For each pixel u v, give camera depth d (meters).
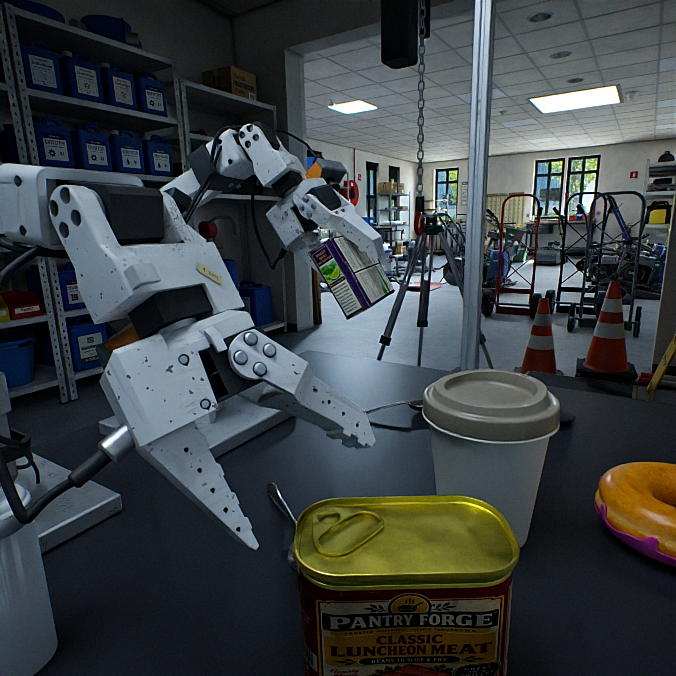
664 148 11.073
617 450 0.470
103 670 0.250
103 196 0.197
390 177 12.993
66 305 2.702
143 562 0.329
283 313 4.365
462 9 3.223
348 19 3.503
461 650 0.207
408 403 0.572
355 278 0.424
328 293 6.830
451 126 8.885
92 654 0.259
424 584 0.200
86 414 2.554
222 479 0.199
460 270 7.165
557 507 0.380
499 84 6.242
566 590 0.295
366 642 0.206
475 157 0.605
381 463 0.456
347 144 10.585
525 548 0.333
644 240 11.645
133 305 0.200
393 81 5.982
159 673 0.247
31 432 2.343
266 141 0.440
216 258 0.232
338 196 0.464
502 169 13.039
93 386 3.009
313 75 5.658
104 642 0.267
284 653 0.257
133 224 0.208
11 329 2.871
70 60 2.581
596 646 0.257
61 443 0.524
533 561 0.321
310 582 0.206
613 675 0.240
